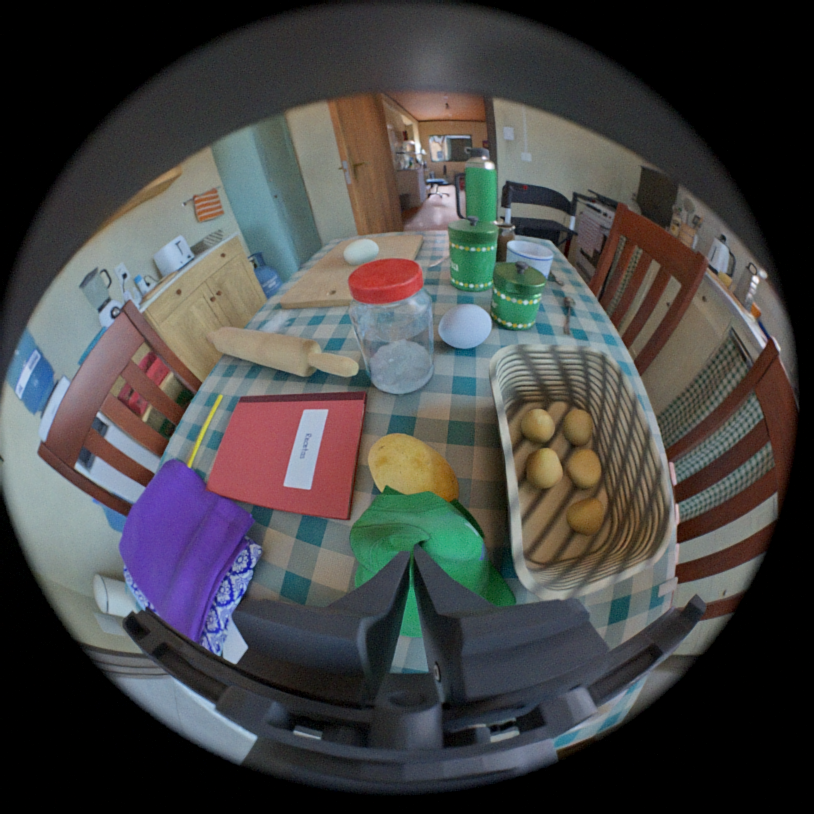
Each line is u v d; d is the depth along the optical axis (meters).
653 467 0.138
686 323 0.541
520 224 1.079
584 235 1.294
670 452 0.282
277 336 0.355
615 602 0.119
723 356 0.335
